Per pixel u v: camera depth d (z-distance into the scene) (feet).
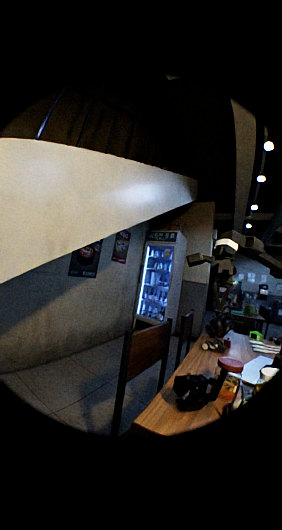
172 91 4.172
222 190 8.983
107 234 2.657
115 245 7.513
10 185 1.393
